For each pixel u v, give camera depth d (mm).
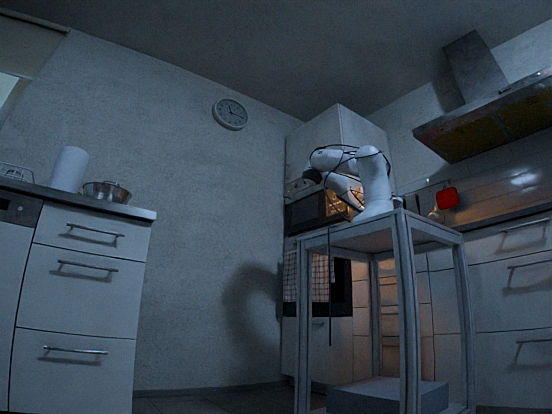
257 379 1740
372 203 1129
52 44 1561
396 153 2311
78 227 913
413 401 619
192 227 1831
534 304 866
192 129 2050
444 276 1196
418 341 694
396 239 810
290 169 2375
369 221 906
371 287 1313
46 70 1520
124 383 865
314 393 1628
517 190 1491
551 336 779
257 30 1823
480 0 1404
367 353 1382
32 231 850
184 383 1484
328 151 1331
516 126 1428
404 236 792
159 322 1530
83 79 1660
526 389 777
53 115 1495
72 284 881
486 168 1678
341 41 1885
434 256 1261
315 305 1768
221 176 2074
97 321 890
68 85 1590
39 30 1522
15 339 716
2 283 746
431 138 1625
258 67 2158
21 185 839
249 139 2335
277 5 1629
